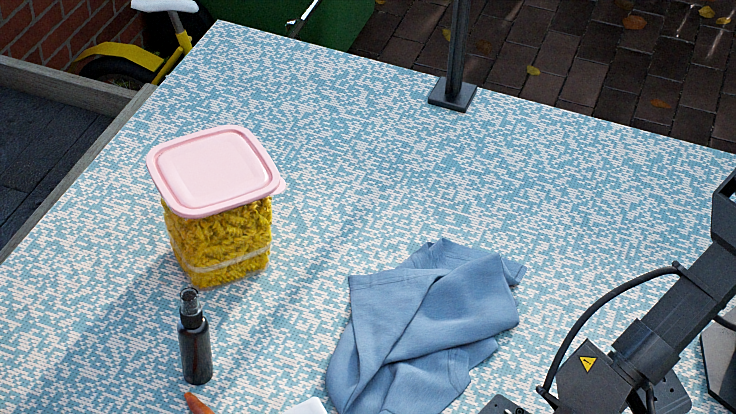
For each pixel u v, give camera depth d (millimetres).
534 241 1459
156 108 1631
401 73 1713
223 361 1299
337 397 1243
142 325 1334
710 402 1280
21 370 1279
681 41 3302
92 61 2659
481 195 1519
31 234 1437
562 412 964
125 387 1267
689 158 1590
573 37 3298
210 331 1331
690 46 3285
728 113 3061
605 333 1349
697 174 1566
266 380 1281
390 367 1295
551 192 1529
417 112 1645
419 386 1269
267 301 1368
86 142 2121
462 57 1613
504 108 1659
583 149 1597
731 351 1323
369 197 1509
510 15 3371
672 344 960
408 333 1316
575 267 1427
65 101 2204
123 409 1245
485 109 1656
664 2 3452
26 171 2054
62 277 1385
